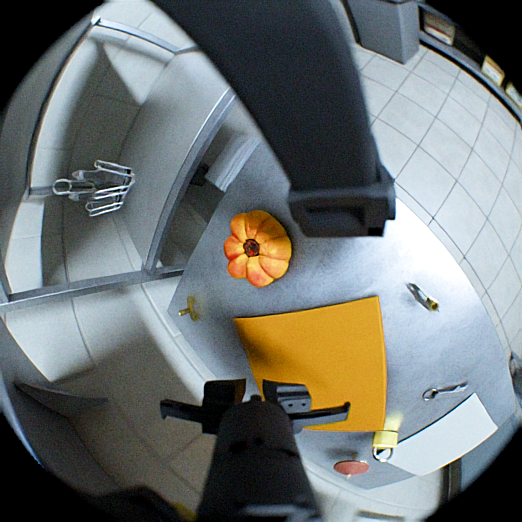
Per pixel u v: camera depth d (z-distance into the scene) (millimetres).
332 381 251
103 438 141
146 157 387
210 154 767
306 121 64
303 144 76
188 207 1029
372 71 720
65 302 273
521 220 357
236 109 677
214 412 130
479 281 616
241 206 310
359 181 88
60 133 280
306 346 269
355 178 87
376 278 223
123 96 388
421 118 663
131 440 177
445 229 726
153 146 369
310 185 102
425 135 683
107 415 185
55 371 159
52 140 267
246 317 330
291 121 65
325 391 258
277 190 277
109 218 565
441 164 673
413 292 199
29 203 281
